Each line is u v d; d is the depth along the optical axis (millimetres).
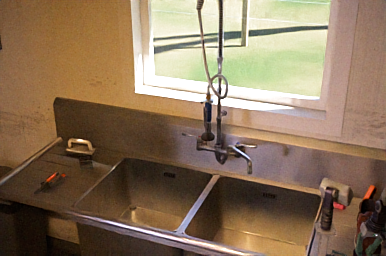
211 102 2229
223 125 2529
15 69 2920
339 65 2210
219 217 2658
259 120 2463
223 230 2675
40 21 2717
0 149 3240
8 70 2943
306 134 2406
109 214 2671
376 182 2318
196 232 2330
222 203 2632
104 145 2836
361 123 2283
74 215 2267
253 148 2487
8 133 3154
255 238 2613
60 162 2705
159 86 2713
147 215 2800
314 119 2337
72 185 2495
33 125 3047
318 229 1537
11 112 3071
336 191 1484
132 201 2865
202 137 2310
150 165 2720
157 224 2725
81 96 2820
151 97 2643
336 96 2271
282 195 2486
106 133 2796
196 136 2540
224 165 2591
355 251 1909
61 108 2844
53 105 2857
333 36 2265
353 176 2349
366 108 2247
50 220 3338
